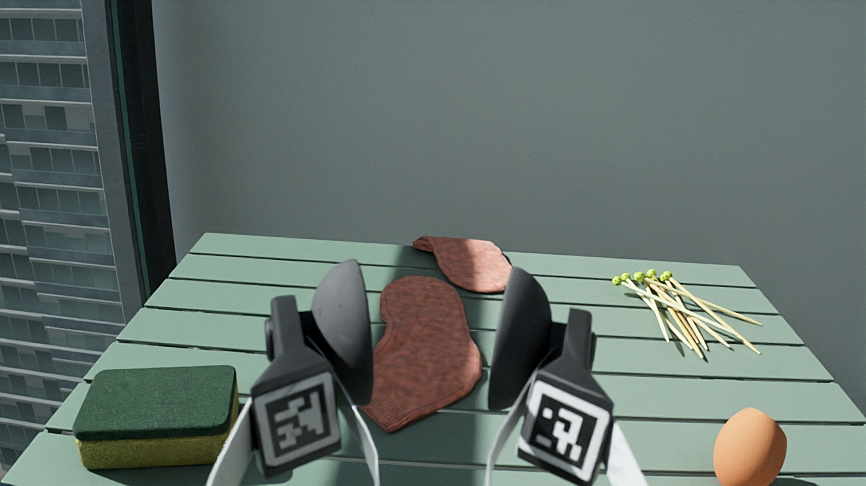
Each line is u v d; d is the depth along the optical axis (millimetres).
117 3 750
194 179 942
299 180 933
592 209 923
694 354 542
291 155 918
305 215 954
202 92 889
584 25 823
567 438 143
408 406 450
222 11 843
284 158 921
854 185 883
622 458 132
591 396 139
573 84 854
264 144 914
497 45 841
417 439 428
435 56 851
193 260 639
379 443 422
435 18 831
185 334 520
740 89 842
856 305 958
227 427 385
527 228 941
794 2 792
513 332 159
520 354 159
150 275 899
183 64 874
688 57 830
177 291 581
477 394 476
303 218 957
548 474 405
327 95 881
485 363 513
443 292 601
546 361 164
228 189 945
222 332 527
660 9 809
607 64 841
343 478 391
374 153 910
